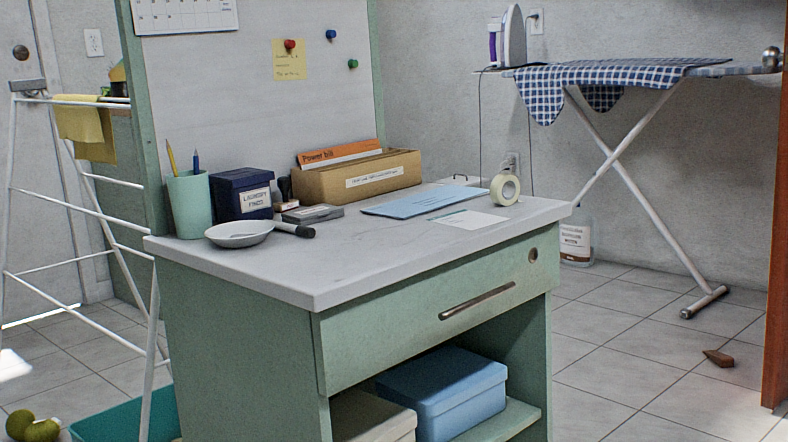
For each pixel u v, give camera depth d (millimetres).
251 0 1307
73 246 3151
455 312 1065
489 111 3625
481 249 1133
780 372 1977
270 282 982
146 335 2836
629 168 3146
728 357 2265
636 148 3102
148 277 2976
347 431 1201
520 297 1248
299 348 995
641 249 3192
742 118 2763
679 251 2811
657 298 2849
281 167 1401
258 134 1355
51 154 3036
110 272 3265
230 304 1109
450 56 3726
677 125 2951
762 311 2661
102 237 3231
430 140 3960
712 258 2970
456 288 1128
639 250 3200
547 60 3320
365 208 1325
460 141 3806
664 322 2625
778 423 1946
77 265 3180
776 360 1946
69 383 2471
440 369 1395
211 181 1275
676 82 2448
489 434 1328
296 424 1047
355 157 1500
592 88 3121
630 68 2553
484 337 1472
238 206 1246
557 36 3255
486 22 3517
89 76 3096
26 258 3025
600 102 3109
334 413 1261
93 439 1893
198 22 1236
